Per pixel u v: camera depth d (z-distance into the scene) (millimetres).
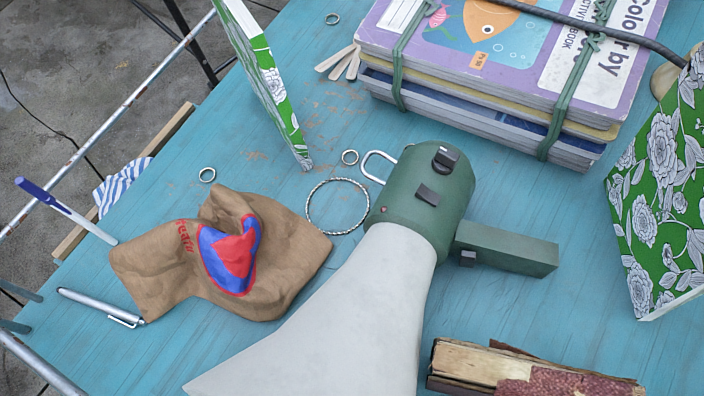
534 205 515
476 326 465
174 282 486
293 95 620
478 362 361
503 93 482
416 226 419
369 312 360
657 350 439
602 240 490
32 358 433
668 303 396
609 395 341
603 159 530
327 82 624
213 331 492
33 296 519
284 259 497
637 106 556
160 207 566
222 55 1953
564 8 501
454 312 474
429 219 423
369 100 603
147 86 549
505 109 490
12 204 1734
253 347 351
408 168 458
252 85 603
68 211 470
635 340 444
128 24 2097
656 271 412
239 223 477
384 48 505
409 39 506
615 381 345
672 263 387
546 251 455
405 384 348
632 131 542
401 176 454
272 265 492
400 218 422
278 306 471
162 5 2129
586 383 346
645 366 434
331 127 591
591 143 479
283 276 478
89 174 1757
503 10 509
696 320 447
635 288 452
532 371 353
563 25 491
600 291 467
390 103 596
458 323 468
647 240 426
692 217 358
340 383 309
